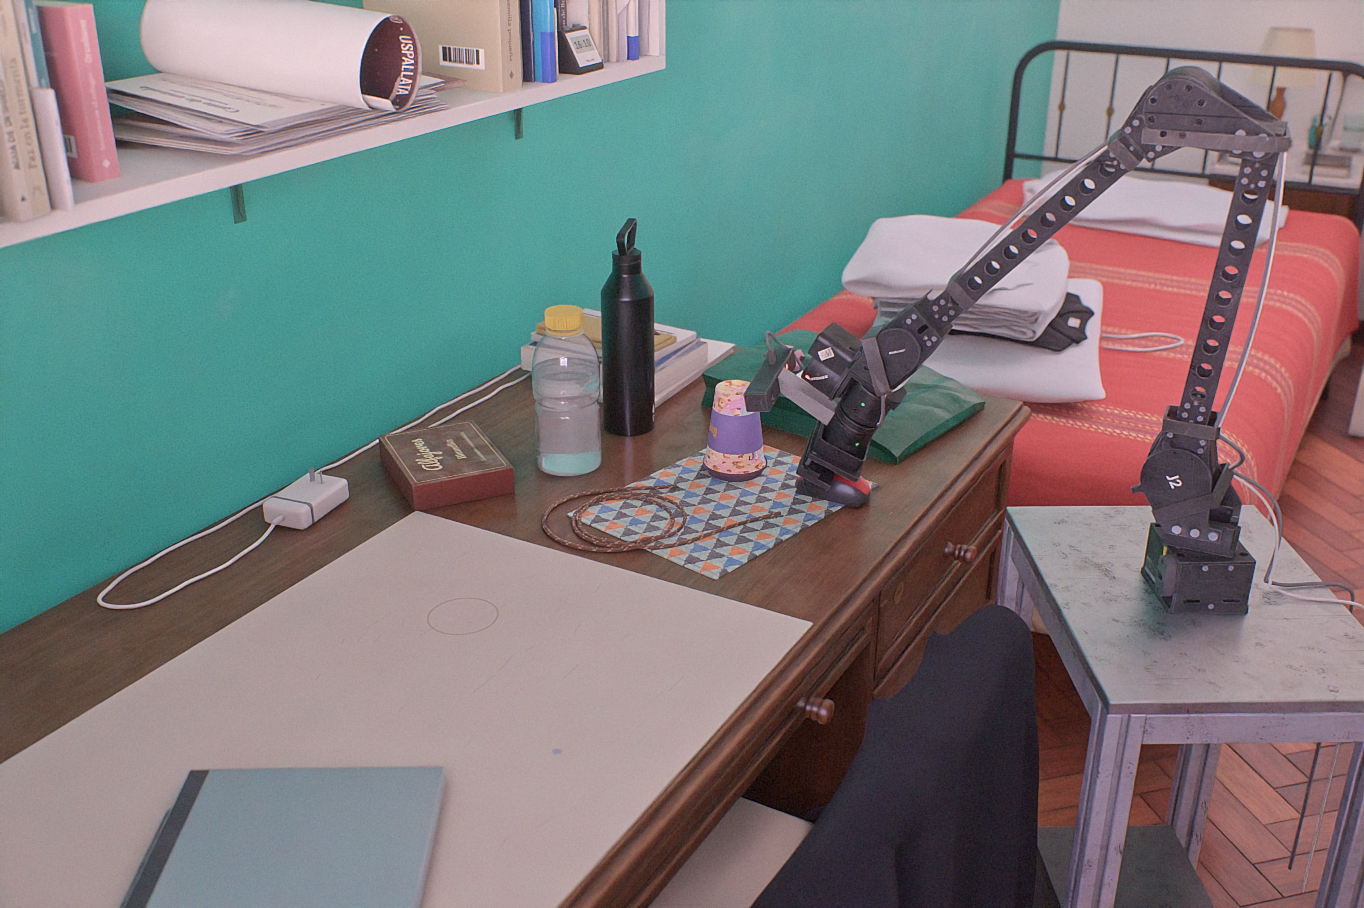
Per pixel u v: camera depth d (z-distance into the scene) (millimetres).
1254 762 2437
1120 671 1424
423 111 1558
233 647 1414
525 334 2218
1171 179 4540
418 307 1969
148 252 1538
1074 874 1496
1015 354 2547
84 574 1553
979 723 1244
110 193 1215
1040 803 2332
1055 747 2476
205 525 1698
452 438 1817
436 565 1573
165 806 1184
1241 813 2311
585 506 1698
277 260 1711
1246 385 2609
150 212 1529
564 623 1459
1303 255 3397
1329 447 3684
